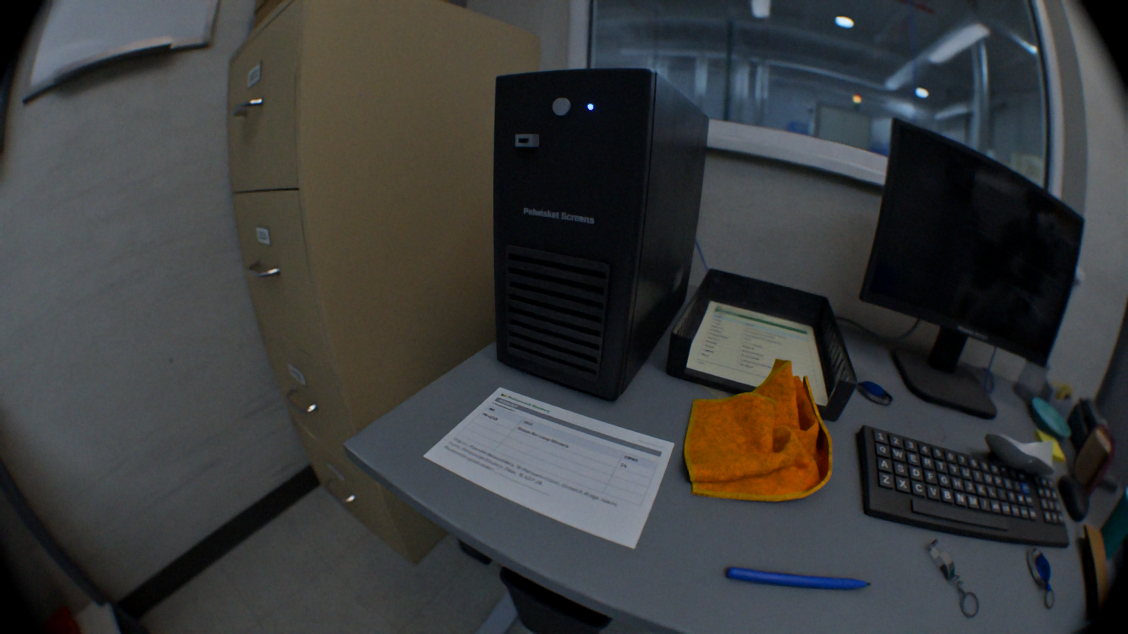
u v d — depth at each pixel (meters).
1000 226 0.310
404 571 0.856
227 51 0.489
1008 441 0.229
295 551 0.822
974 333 0.391
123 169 0.370
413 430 0.382
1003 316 0.345
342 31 0.390
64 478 0.246
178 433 0.612
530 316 0.444
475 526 0.282
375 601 0.751
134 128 0.359
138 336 0.496
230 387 0.759
